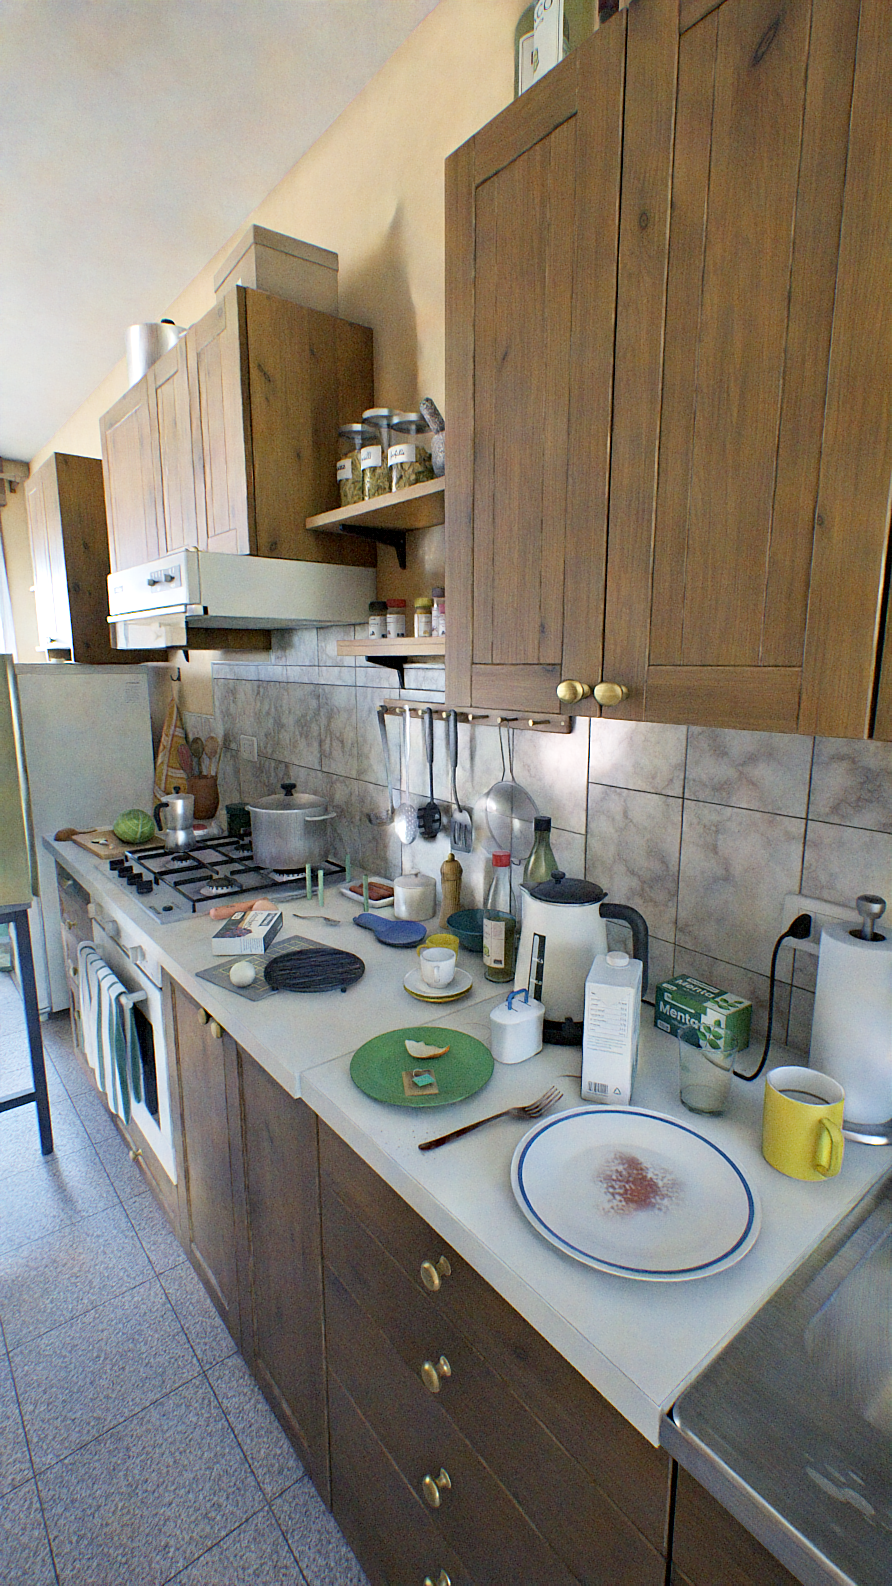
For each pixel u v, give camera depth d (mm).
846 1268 692
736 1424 551
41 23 1449
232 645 2184
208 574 1524
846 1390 699
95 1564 1194
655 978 1254
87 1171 2108
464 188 929
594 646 851
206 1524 1250
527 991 1060
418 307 1549
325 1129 1027
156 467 1953
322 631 2004
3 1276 1750
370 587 1775
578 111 784
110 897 1755
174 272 2382
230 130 1741
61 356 3047
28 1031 2097
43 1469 1334
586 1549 687
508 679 970
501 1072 1016
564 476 859
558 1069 1024
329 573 1700
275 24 1450
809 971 1041
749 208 658
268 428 1559
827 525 636
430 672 1647
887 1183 802
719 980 1157
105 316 2689
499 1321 754
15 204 2027
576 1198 767
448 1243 812
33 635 4874
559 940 1083
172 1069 1593
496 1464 788
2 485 4566
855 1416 557
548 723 1358
